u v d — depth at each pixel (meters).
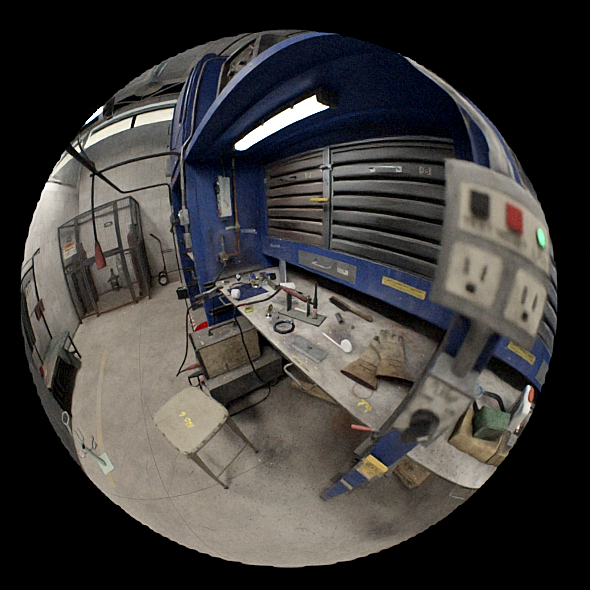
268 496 0.758
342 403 0.514
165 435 0.609
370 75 0.198
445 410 0.121
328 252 0.981
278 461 0.999
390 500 0.607
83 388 1.157
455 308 0.097
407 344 0.726
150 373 1.630
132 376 1.544
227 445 1.088
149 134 2.736
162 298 3.241
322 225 0.975
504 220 0.051
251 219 1.408
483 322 0.080
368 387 0.554
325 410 1.373
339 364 0.662
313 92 0.333
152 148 3.016
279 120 0.494
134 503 0.328
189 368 1.270
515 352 0.305
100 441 0.727
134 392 1.369
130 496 0.383
